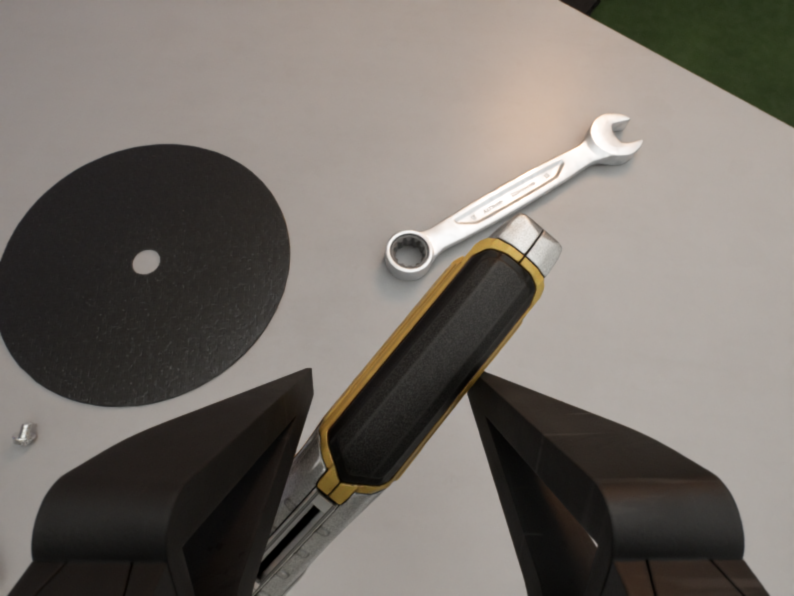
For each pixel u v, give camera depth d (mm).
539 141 425
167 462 77
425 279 376
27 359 345
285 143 419
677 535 67
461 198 403
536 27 474
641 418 342
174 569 68
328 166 411
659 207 404
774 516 321
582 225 396
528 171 400
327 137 422
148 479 71
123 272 370
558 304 371
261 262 376
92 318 357
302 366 350
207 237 383
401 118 431
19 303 360
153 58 449
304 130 424
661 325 367
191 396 341
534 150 422
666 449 81
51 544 66
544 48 464
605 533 68
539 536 101
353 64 452
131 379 342
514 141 425
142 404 336
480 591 302
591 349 359
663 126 434
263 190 399
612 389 349
